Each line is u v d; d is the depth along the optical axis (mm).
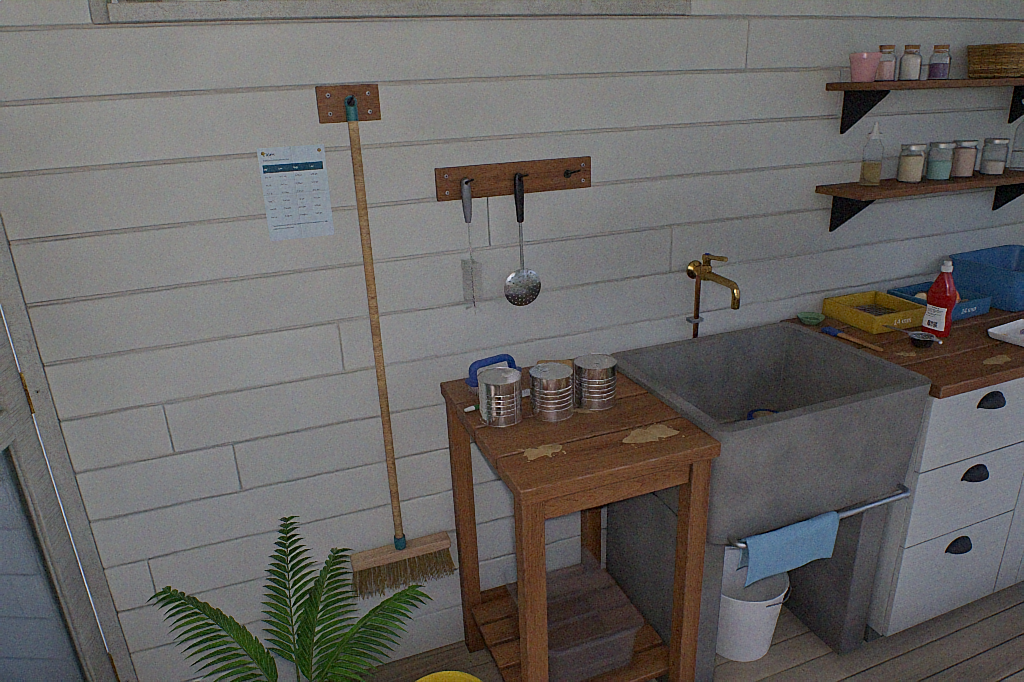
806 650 2090
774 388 2198
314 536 1892
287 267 1646
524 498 1357
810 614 2153
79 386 1563
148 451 1663
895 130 2172
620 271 1974
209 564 1809
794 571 2195
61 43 1353
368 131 1615
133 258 1522
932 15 2084
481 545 2100
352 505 1904
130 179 1472
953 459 1852
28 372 1512
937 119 2220
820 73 2005
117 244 1502
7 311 1461
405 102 1624
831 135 2089
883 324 2075
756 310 2196
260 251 1613
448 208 1740
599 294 1973
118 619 1765
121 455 1643
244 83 1492
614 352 2053
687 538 1594
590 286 1956
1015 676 1950
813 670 2017
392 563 1935
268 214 1592
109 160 1447
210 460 1724
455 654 2141
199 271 1579
